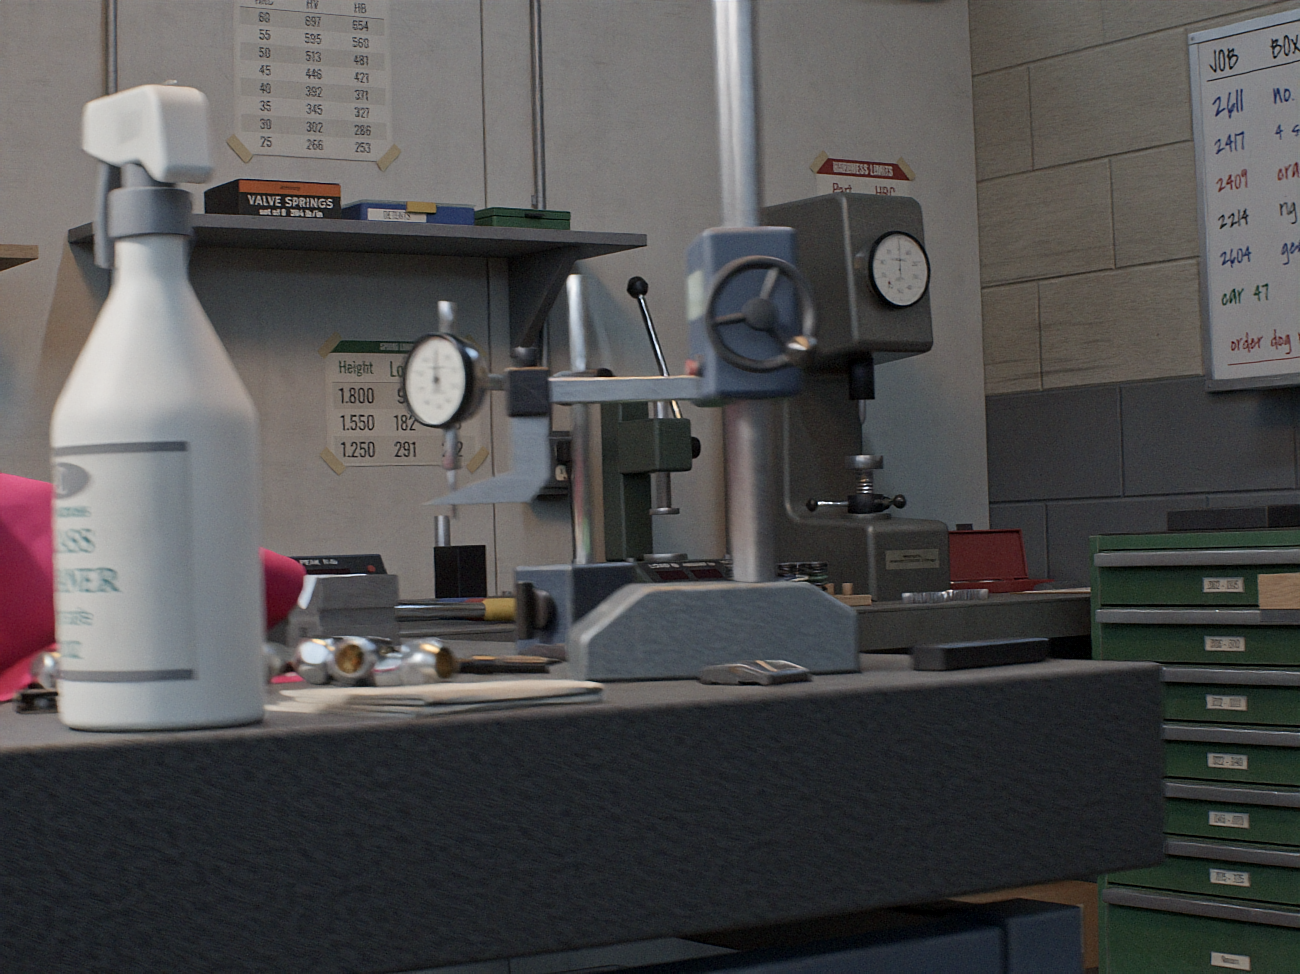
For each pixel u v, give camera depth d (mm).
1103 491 4418
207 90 3818
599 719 1035
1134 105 4333
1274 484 4077
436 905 989
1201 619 3541
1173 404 4270
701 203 4330
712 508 4320
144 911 920
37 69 3664
